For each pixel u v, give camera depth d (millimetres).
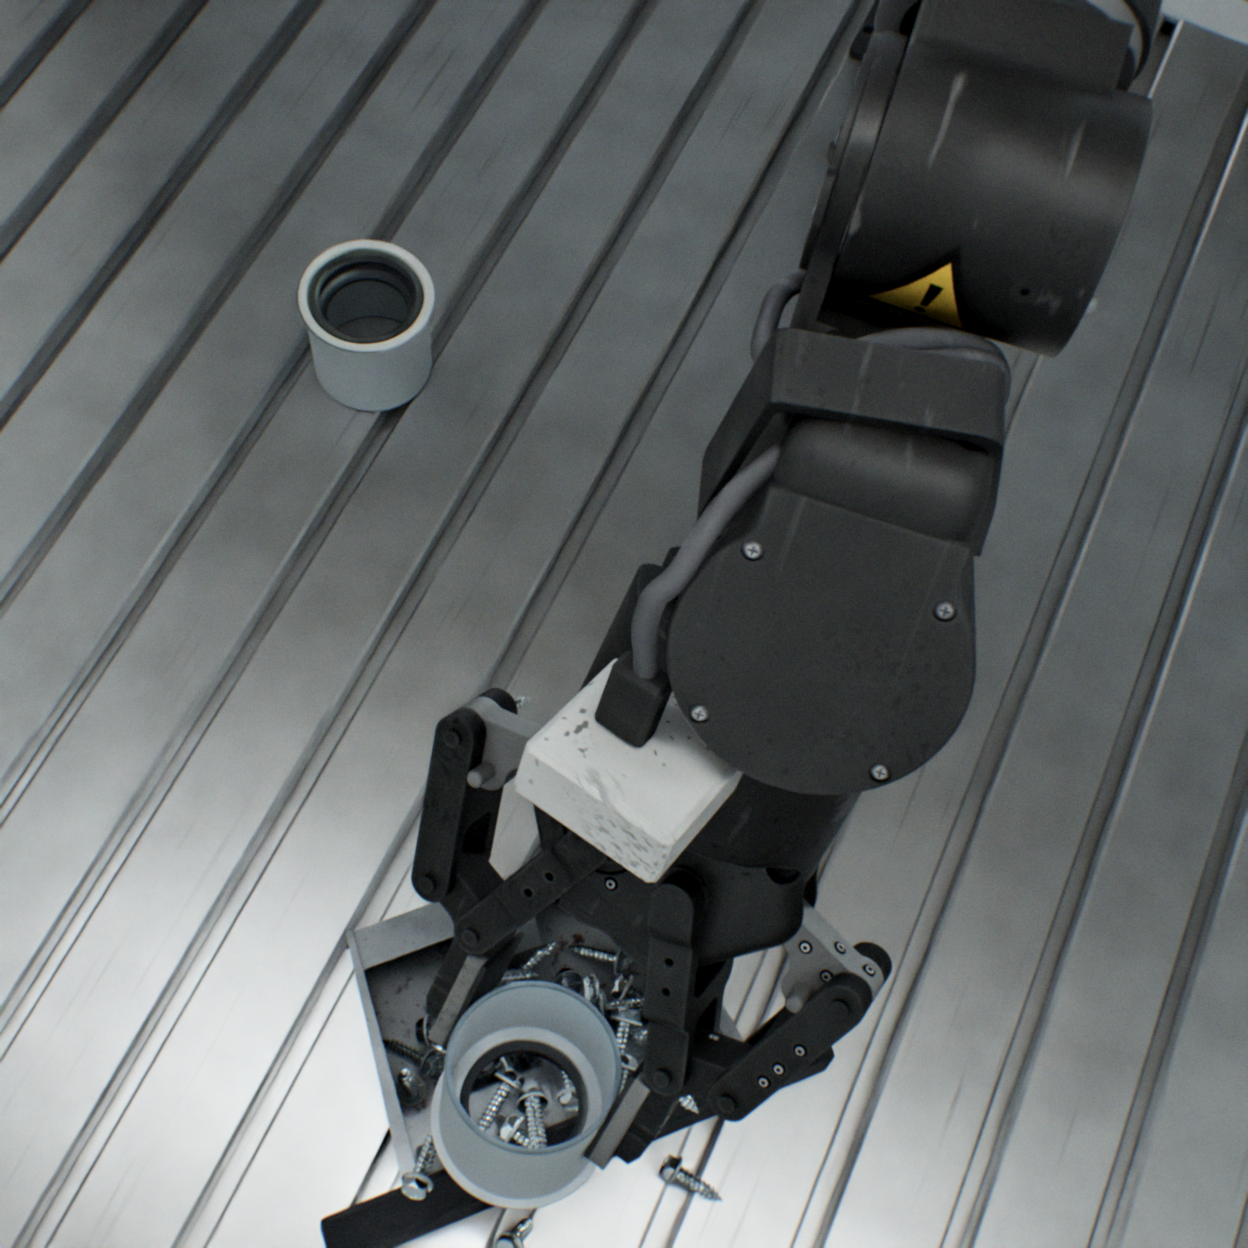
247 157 722
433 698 620
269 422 666
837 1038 399
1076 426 694
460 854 443
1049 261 309
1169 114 773
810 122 755
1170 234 742
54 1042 557
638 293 707
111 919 576
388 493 656
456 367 684
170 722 608
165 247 699
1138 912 605
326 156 727
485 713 432
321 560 641
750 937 404
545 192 726
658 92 755
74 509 656
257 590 634
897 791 618
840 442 282
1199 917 618
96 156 716
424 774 607
